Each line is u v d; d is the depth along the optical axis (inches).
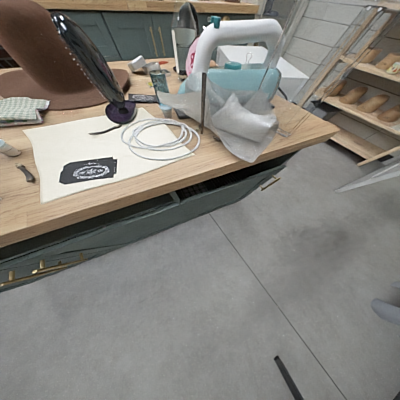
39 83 12.58
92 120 11.49
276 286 30.46
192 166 9.28
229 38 9.04
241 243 35.14
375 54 39.81
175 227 36.56
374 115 45.41
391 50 40.44
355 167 52.64
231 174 29.80
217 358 24.21
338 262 33.80
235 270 31.77
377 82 45.51
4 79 13.43
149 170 8.84
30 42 10.09
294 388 19.94
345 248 35.74
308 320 27.59
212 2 38.46
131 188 8.09
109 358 23.60
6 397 20.98
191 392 22.07
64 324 25.58
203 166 9.33
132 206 14.70
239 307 28.17
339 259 34.19
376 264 33.97
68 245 13.24
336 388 23.02
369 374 24.05
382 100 42.82
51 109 11.96
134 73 17.52
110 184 8.17
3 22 9.12
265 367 23.91
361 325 27.57
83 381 22.15
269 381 23.08
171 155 9.68
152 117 12.17
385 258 34.86
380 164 54.28
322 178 48.71
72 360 23.28
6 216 6.84
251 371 23.58
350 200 44.12
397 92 43.38
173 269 31.27
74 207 7.27
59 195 7.55
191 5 13.11
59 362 23.09
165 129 11.30
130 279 29.85
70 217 7.47
